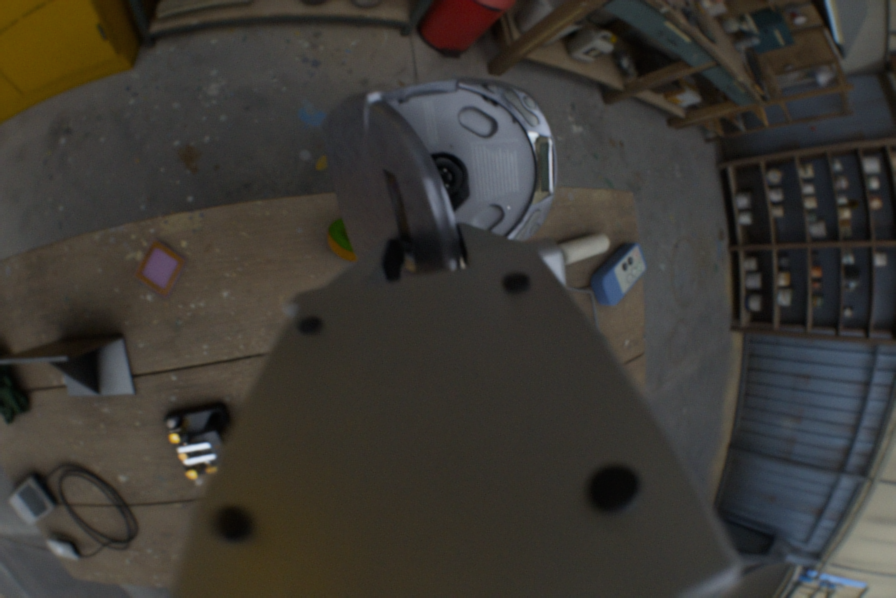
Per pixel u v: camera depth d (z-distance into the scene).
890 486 1.082
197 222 0.291
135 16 0.536
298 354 0.067
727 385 3.121
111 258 0.239
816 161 2.038
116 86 0.710
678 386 2.432
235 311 0.314
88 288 0.224
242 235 0.316
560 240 0.519
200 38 0.867
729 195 3.054
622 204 0.598
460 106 0.194
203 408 0.282
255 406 0.054
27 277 0.169
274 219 0.332
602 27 1.734
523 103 0.193
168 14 0.658
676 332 2.356
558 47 1.497
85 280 0.221
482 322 0.066
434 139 0.205
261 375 0.062
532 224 0.242
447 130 0.202
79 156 0.671
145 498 0.238
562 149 1.737
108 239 0.236
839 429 2.048
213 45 0.903
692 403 2.616
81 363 0.198
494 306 0.070
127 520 0.212
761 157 2.373
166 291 0.273
